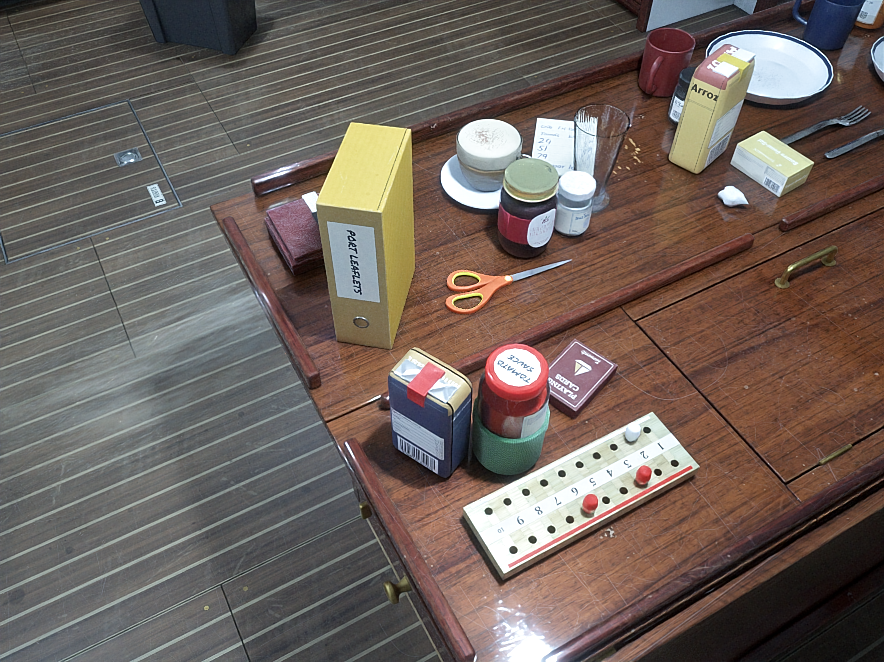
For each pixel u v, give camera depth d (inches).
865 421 37.19
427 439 33.31
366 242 34.28
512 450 33.28
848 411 37.55
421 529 33.69
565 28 115.51
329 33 114.69
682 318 41.32
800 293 42.45
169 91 105.26
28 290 82.03
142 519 65.39
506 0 120.82
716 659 46.18
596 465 34.62
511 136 45.06
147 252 85.63
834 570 43.91
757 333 40.66
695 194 47.69
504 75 107.62
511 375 31.18
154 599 61.07
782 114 52.94
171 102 103.63
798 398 38.04
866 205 47.02
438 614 30.22
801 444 36.38
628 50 111.66
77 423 71.47
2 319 79.48
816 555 35.50
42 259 84.95
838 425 37.05
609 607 31.53
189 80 106.93
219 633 59.39
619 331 40.75
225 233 45.56
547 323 39.98
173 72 108.18
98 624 59.84
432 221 46.18
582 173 43.65
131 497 66.69
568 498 33.58
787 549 33.96
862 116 52.78
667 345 40.16
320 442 70.16
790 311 41.63
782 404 37.82
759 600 36.71
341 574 62.34
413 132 50.09
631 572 32.46
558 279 43.14
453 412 31.11
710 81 44.23
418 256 44.31
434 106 102.99
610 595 31.84
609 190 47.94
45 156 96.45
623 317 41.37
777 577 34.19
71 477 67.93
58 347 77.15
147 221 88.82
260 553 63.47
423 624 36.54
